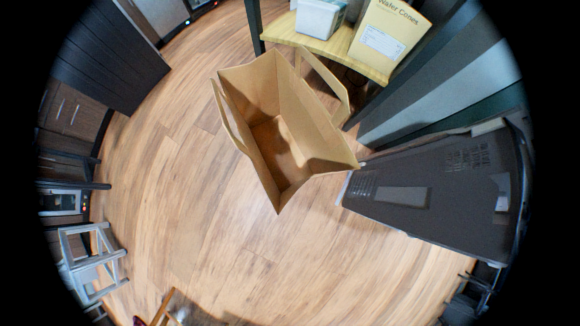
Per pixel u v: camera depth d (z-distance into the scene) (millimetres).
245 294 390
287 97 335
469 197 55
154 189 477
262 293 395
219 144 521
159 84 616
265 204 478
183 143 523
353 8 230
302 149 478
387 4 80
